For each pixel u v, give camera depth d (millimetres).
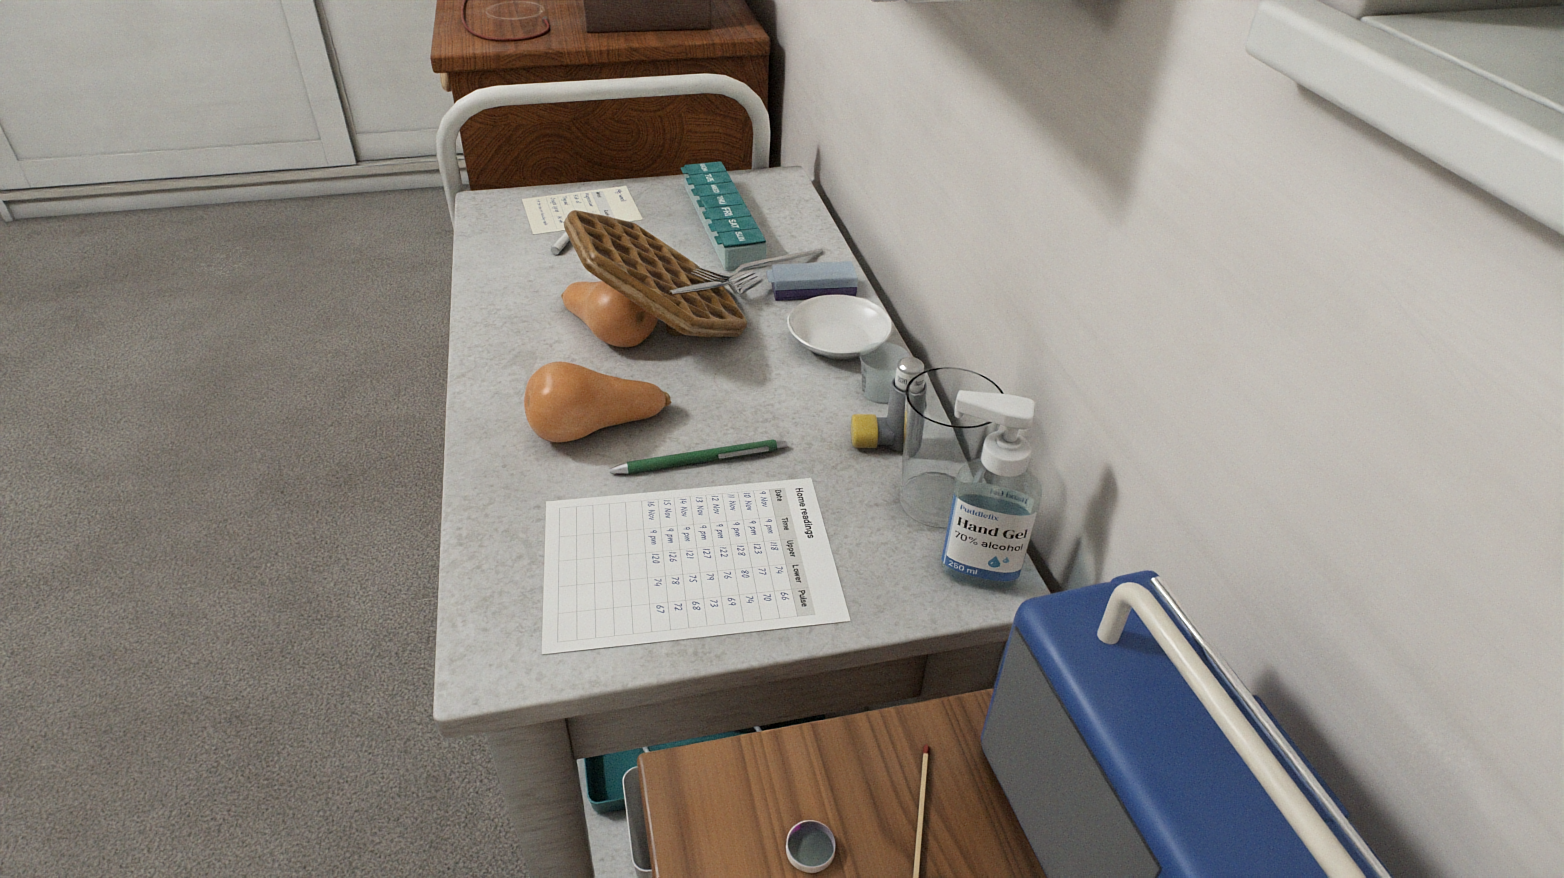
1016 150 711
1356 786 458
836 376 893
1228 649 540
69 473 1883
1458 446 381
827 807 525
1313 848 337
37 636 1584
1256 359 488
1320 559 462
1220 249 504
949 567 698
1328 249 433
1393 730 432
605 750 735
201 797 1376
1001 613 683
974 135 778
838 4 1079
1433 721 410
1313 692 478
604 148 1369
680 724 735
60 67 2451
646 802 526
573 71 1294
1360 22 393
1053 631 456
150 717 1473
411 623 1621
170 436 1973
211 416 2024
